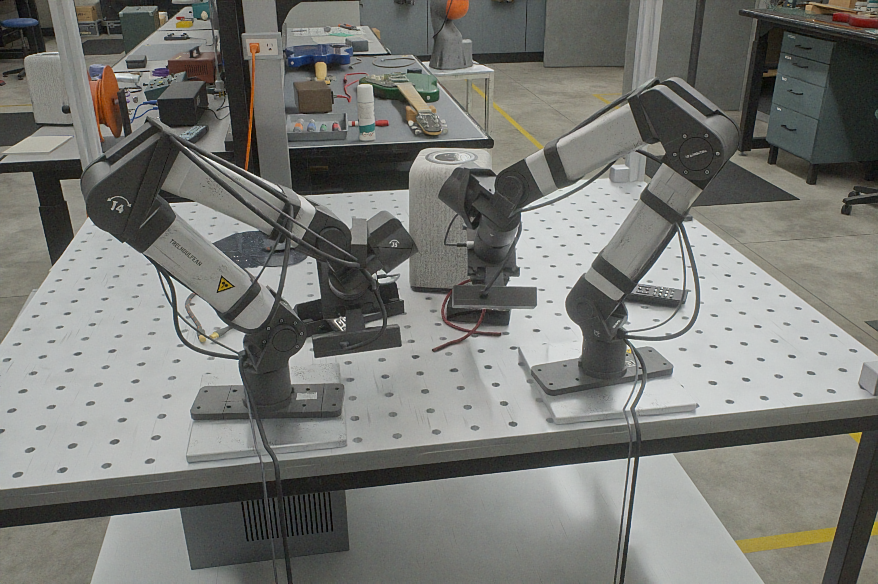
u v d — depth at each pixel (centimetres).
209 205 92.0
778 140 489.0
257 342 100.3
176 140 84.0
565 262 155.6
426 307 137.9
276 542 162.3
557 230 171.6
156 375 117.8
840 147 459.1
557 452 107.4
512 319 133.6
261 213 82.9
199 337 126.4
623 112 96.7
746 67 635.4
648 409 107.1
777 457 231.9
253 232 169.0
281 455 100.1
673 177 95.9
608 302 106.8
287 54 383.9
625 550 109.9
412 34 837.8
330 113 277.4
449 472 105.8
